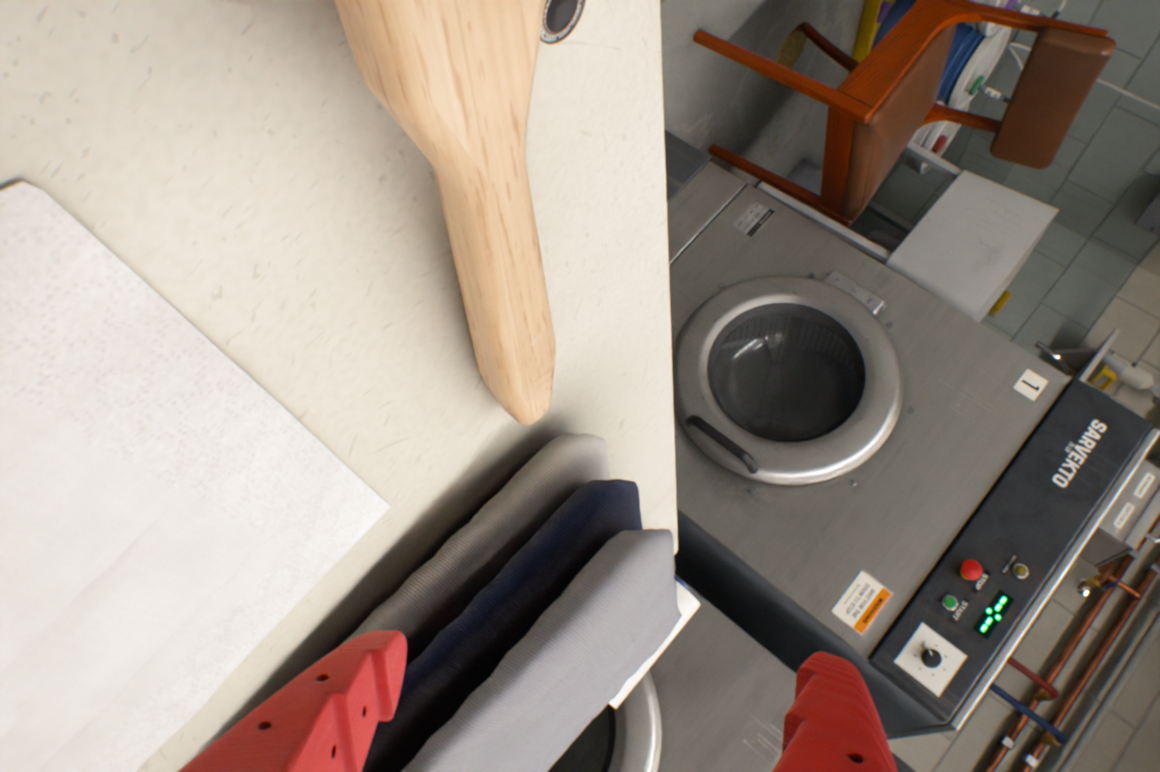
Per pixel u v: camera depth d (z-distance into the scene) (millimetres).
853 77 1921
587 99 213
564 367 304
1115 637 2732
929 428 1800
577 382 323
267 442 193
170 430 166
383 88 122
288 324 177
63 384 140
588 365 321
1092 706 2695
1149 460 2881
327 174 160
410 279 201
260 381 181
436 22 114
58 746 200
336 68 147
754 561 1724
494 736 291
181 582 199
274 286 167
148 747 234
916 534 1710
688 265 2037
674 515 634
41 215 120
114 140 123
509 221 169
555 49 191
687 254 2050
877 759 88
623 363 350
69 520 159
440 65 121
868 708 97
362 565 273
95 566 173
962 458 1765
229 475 189
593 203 248
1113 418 1753
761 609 1965
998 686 2537
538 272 198
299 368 188
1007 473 1730
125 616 189
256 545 216
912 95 2008
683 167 2162
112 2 112
